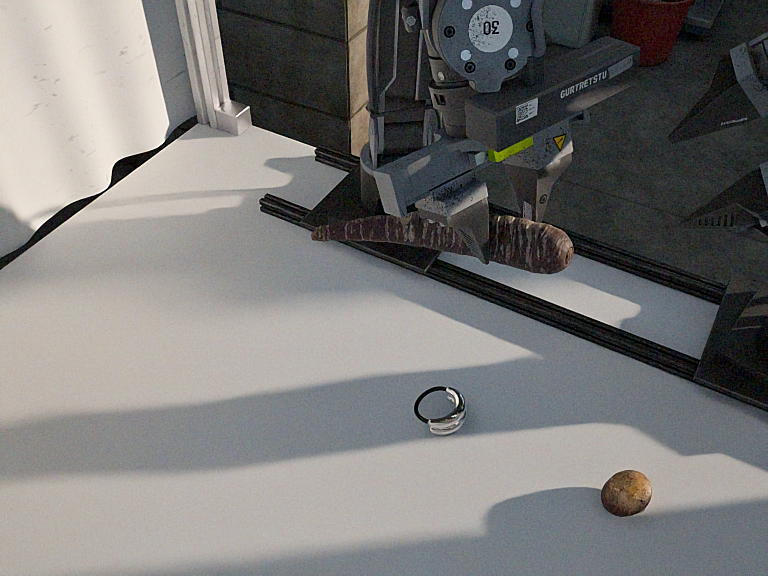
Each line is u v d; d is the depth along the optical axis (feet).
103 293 3.113
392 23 2.545
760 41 1.792
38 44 3.015
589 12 9.853
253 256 3.277
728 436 2.653
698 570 2.313
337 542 2.365
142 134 3.740
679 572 2.308
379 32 2.568
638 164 8.425
